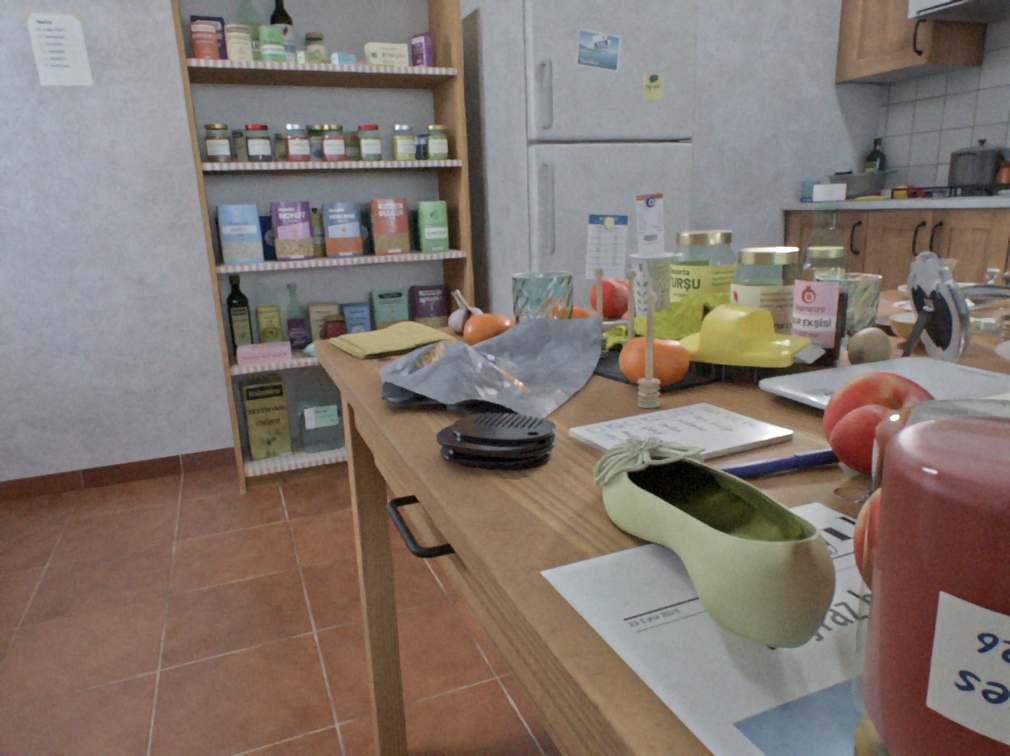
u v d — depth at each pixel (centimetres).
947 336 84.1
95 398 252.6
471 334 94.3
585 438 57.8
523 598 35.8
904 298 140.3
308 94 254.5
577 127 220.8
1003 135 302.2
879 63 316.0
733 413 62.6
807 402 62.2
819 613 27.0
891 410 45.9
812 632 27.5
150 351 255.8
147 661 156.1
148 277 250.3
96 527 224.7
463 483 50.8
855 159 356.6
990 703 18.0
